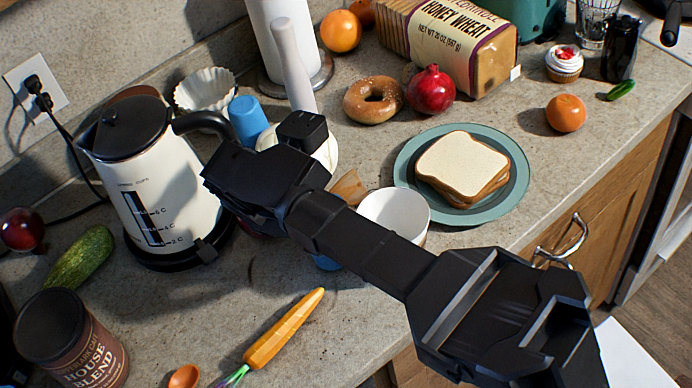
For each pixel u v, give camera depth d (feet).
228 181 1.815
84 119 3.209
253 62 3.736
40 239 2.949
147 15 3.163
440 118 3.193
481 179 2.736
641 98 3.056
